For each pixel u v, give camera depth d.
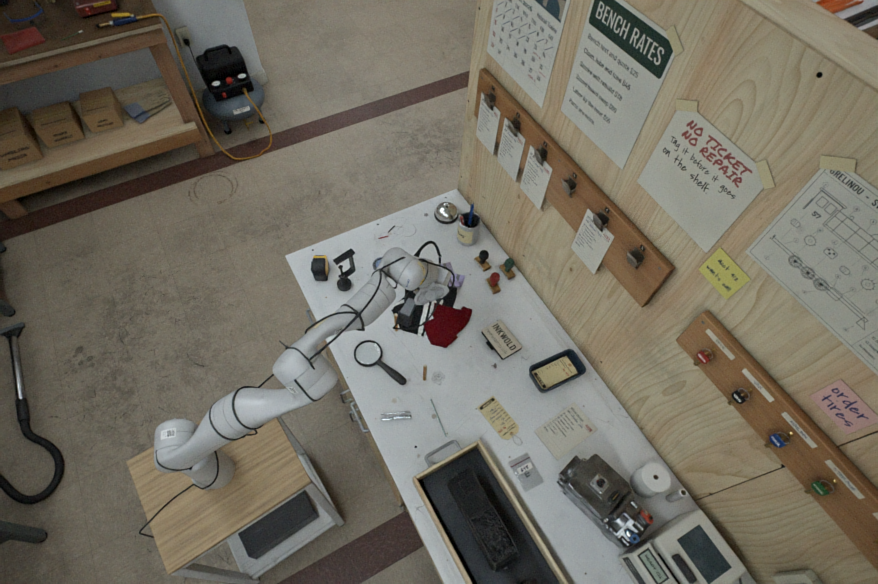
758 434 0.991
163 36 2.459
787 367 0.894
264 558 1.893
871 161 0.654
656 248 1.059
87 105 2.843
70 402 2.340
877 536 0.844
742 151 0.806
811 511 0.977
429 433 1.385
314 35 3.878
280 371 0.940
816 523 0.978
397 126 3.364
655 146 0.959
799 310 0.829
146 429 2.283
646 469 1.269
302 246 2.833
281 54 3.745
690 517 1.171
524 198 1.462
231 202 2.990
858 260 0.716
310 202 3.003
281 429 1.469
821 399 0.858
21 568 1.989
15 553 2.015
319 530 1.962
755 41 0.722
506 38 1.234
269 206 2.980
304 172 3.129
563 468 1.344
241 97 3.104
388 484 2.182
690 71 0.832
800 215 0.764
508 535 1.158
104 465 2.198
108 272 2.716
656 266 1.057
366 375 1.469
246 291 2.673
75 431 2.271
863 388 0.786
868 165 0.659
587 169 1.162
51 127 2.736
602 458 1.360
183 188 3.039
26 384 2.381
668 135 0.921
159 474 1.397
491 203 1.661
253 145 3.242
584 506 1.200
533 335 1.548
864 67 0.643
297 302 2.644
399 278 1.109
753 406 0.973
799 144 0.725
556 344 1.534
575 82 1.081
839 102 0.660
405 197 3.040
